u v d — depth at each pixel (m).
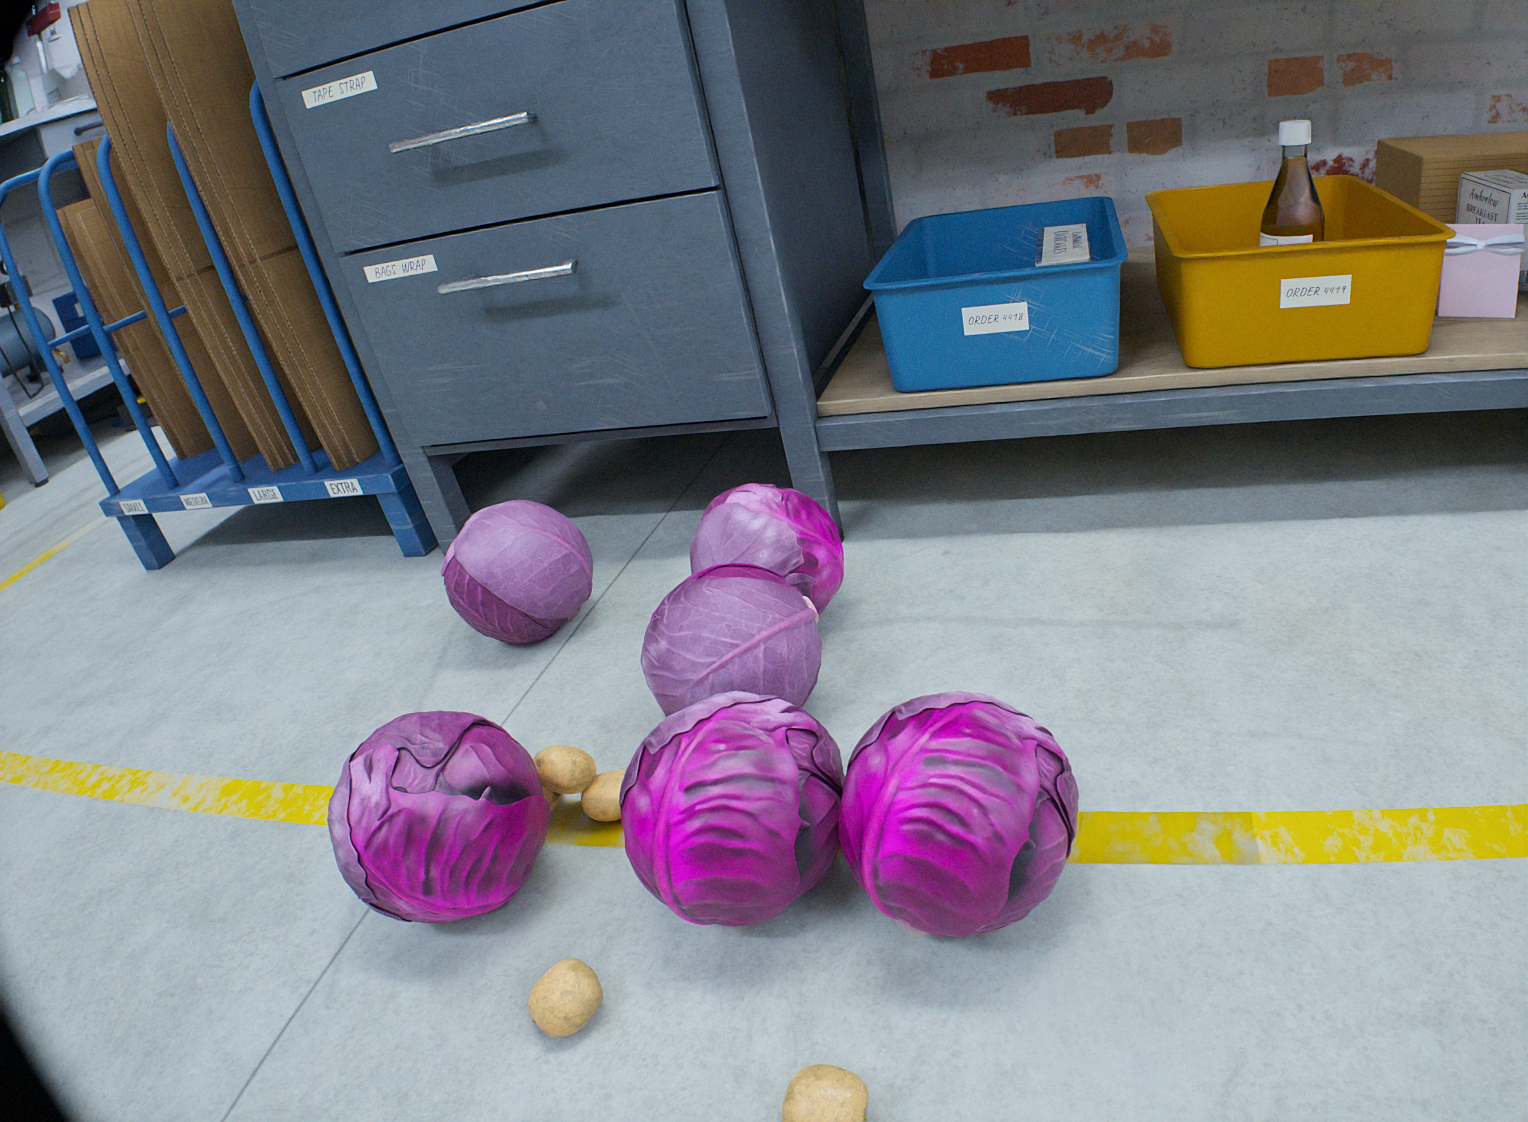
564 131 0.869
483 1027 0.581
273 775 0.854
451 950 0.642
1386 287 0.872
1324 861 0.607
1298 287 0.884
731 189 0.893
